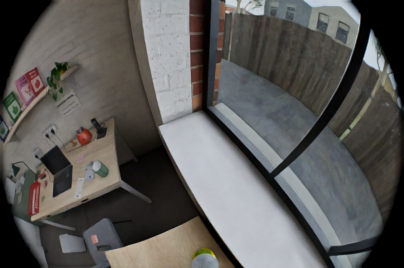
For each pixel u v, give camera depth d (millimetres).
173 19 244
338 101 108
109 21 406
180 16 244
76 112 690
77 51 401
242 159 428
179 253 310
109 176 618
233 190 357
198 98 543
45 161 422
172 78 405
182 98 496
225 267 273
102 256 436
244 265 205
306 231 230
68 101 577
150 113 1222
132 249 294
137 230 968
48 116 475
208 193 352
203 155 438
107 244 520
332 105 122
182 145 464
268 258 208
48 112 460
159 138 1556
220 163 418
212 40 325
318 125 163
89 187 548
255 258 215
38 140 452
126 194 1216
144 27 224
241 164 415
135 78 873
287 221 274
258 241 249
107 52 575
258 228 275
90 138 792
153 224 1037
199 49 368
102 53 554
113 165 669
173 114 531
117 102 918
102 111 872
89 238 499
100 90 741
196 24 287
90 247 448
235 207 323
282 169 292
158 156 1575
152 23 226
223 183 372
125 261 253
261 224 282
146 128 1326
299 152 226
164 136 491
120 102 937
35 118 354
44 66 237
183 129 516
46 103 408
